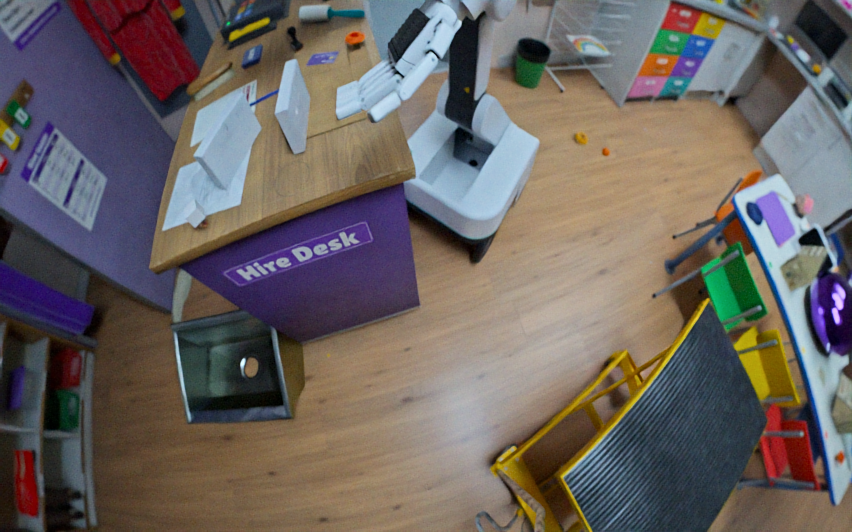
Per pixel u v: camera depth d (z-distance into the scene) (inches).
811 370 21.52
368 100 12.00
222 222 19.89
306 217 22.64
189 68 47.97
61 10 21.63
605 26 67.08
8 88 14.66
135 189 47.05
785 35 47.44
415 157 47.67
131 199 45.59
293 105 19.56
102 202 37.06
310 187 20.54
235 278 25.96
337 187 20.39
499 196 44.24
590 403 38.37
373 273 34.48
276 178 21.11
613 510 19.60
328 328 45.57
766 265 28.90
